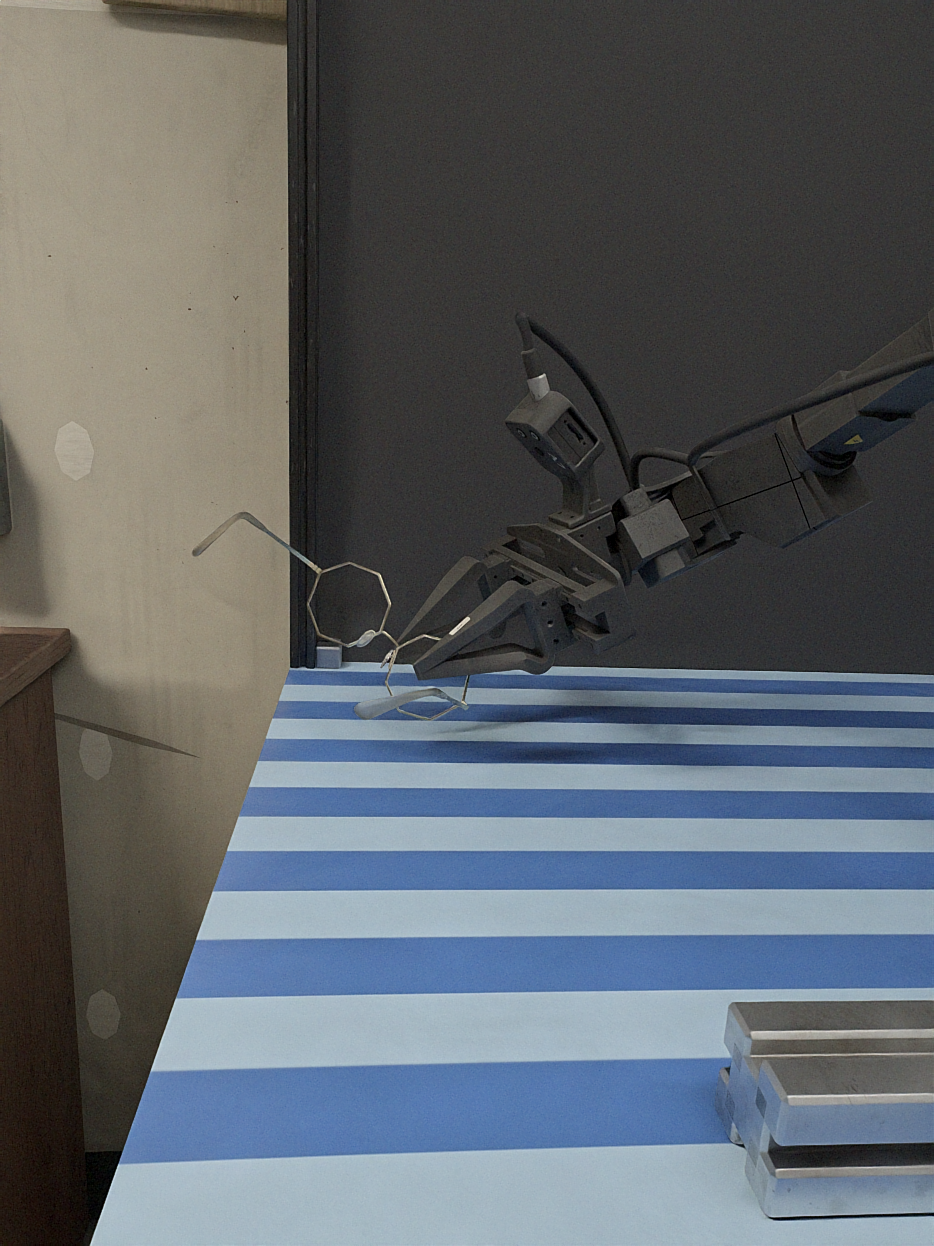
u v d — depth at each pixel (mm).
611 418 550
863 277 669
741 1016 264
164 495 858
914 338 403
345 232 629
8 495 842
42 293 803
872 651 752
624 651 732
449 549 697
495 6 601
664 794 503
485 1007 321
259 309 820
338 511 681
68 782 928
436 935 362
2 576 867
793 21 620
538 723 601
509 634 719
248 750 933
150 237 797
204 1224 234
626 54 616
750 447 492
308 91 587
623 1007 325
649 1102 282
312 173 600
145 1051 1021
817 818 483
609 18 609
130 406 834
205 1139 260
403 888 394
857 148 645
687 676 722
